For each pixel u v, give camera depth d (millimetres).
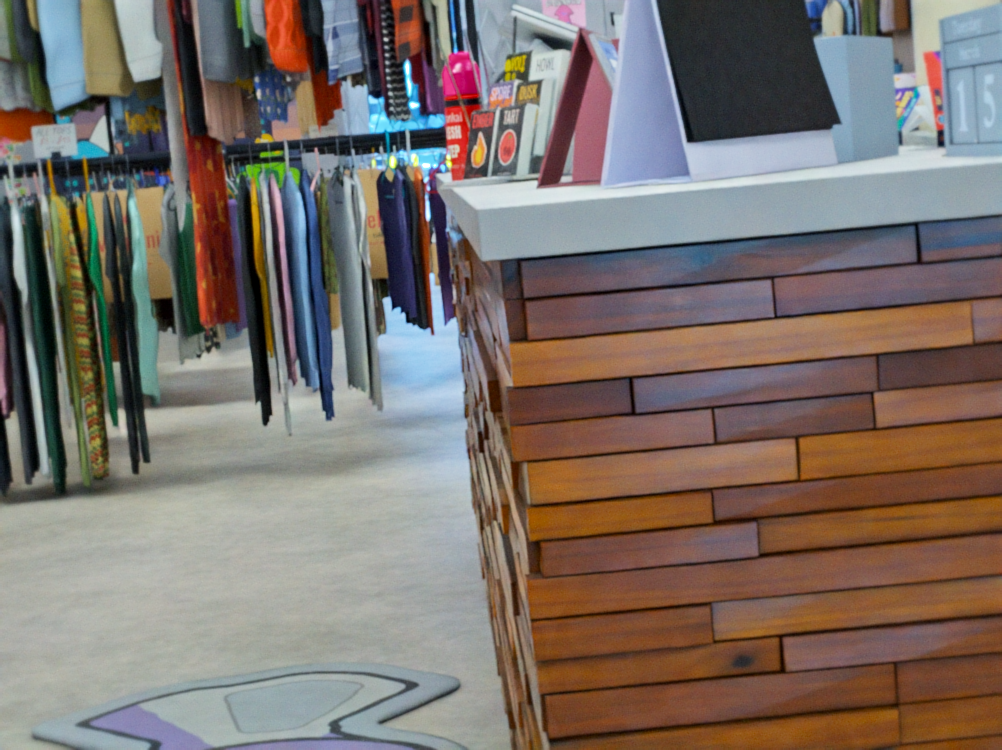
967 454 1371
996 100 1433
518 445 1353
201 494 5649
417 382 8015
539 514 1356
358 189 5648
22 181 15992
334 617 3952
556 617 1365
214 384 8644
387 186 5979
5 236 5798
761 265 1347
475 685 3351
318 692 3350
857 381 1356
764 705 1381
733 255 1345
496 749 2981
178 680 3564
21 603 4362
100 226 7301
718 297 1343
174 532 5074
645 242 1320
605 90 1936
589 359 1344
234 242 7347
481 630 3735
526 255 1318
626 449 1356
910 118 2357
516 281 1356
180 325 7223
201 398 8135
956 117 1529
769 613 1376
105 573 4615
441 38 5624
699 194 1318
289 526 5012
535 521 1357
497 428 1822
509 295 1357
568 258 1339
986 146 1460
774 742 1382
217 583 4387
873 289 1354
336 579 4315
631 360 1346
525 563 1427
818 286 1351
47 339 5890
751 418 1361
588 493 1361
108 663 3739
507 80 2482
